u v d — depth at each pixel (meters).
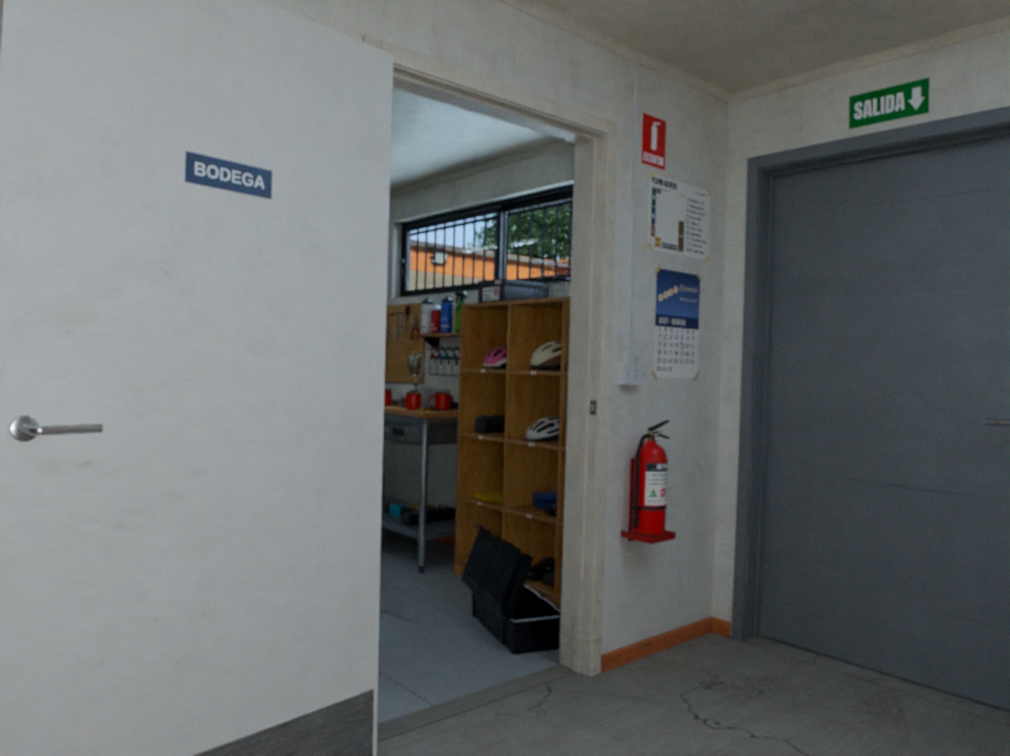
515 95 2.483
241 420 1.784
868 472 2.937
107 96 1.526
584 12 2.566
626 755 2.240
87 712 1.533
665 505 2.874
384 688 2.666
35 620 1.455
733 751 2.274
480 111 2.564
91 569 1.535
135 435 1.596
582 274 2.871
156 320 1.623
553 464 4.056
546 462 4.021
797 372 3.174
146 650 1.625
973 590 2.643
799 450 3.163
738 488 3.247
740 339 3.261
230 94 1.732
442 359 4.819
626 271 2.894
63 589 1.494
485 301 4.005
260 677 1.841
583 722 2.449
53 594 1.480
